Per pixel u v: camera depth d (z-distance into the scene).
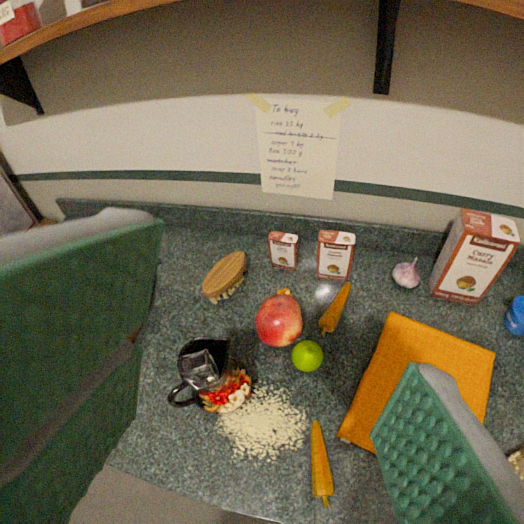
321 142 0.532
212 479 0.415
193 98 0.517
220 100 0.510
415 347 0.511
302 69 0.437
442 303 0.578
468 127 0.430
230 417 0.479
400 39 0.361
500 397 0.439
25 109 0.591
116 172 0.705
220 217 0.728
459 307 0.567
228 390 0.428
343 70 0.422
